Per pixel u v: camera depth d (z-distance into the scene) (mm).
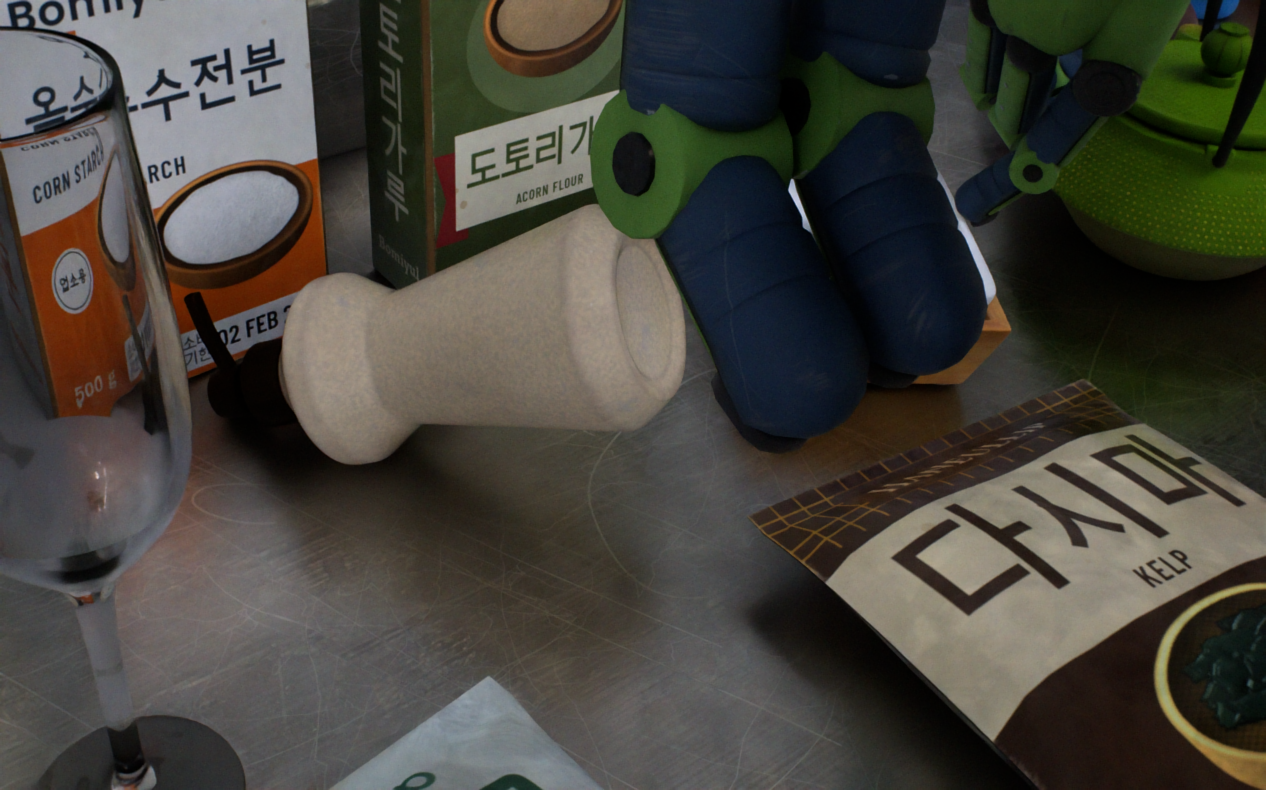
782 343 131
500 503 510
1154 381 591
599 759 424
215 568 476
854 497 487
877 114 144
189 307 518
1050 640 413
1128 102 471
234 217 531
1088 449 487
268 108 517
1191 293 647
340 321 486
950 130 762
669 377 475
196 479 511
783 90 146
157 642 450
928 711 445
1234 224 603
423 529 497
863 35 141
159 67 481
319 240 562
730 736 433
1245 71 565
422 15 516
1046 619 418
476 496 512
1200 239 606
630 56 138
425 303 473
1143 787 379
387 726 429
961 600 428
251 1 492
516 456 531
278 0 498
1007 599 425
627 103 140
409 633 459
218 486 508
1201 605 422
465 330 459
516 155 575
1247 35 622
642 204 141
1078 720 394
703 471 530
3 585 465
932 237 139
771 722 438
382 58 551
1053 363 597
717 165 137
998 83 525
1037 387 583
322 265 570
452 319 463
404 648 453
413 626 461
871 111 144
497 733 394
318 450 527
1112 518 454
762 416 134
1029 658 409
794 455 540
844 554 455
